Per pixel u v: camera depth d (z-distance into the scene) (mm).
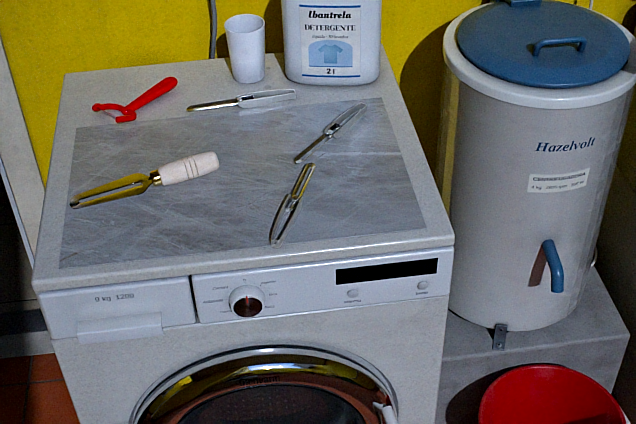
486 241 1649
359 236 1244
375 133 1428
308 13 1445
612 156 1556
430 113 1869
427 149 1933
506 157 1509
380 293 1294
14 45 1637
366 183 1331
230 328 1307
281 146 1408
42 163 1821
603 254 2031
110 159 1396
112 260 1219
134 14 1629
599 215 1659
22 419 2051
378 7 1449
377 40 1490
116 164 1385
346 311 1316
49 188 1347
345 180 1338
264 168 1366
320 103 1498
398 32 1729
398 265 1259
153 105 1511
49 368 2164
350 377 1360
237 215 1284
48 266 1215
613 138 1518
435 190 1316
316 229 1255
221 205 1302
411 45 1753
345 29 1459
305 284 1260
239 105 1489
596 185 1570
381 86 1536
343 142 1412
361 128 1439
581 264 1715
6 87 1679
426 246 1245
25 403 2086
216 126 1456
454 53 1518
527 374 1804
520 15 1565
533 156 1489
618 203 1919
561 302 1755
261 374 1316
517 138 1475
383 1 1680
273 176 1350
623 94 1457
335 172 1353
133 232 1262
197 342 1318
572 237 1631
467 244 1686
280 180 1342
